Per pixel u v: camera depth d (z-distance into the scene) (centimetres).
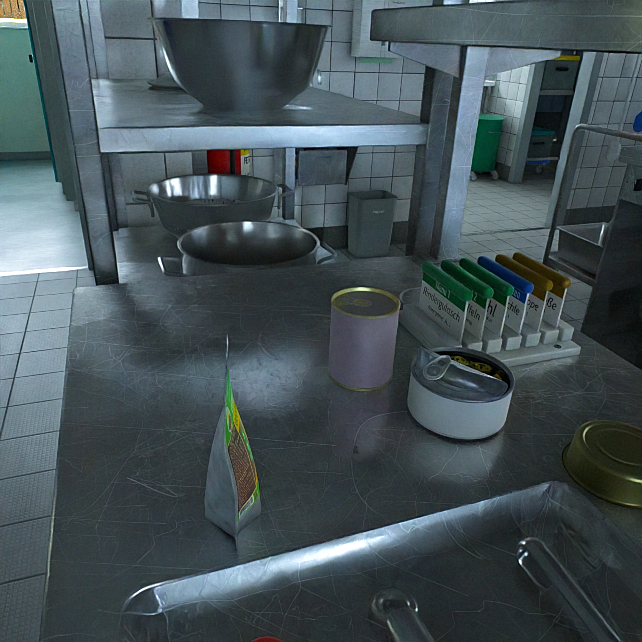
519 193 520.6
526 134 535.3
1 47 524.8
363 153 343.5
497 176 564.8
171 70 96.4
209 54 88.6
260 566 38.2
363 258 351.8
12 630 127.7
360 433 54.1
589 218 429.3
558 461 51.5
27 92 547.5
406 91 335.0
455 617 36.9
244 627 35.7
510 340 66.6
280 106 101.3
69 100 73.9
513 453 52.3
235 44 87.1
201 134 81.6
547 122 800.8
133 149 79.4
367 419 56.1
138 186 169.3
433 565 40.5
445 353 60.4
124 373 62.0
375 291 62.7
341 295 61.5
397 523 41.6
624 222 205.9
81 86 73.7
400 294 83.9
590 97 379.9
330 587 38.5
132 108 96.2
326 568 39.4
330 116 96.4
